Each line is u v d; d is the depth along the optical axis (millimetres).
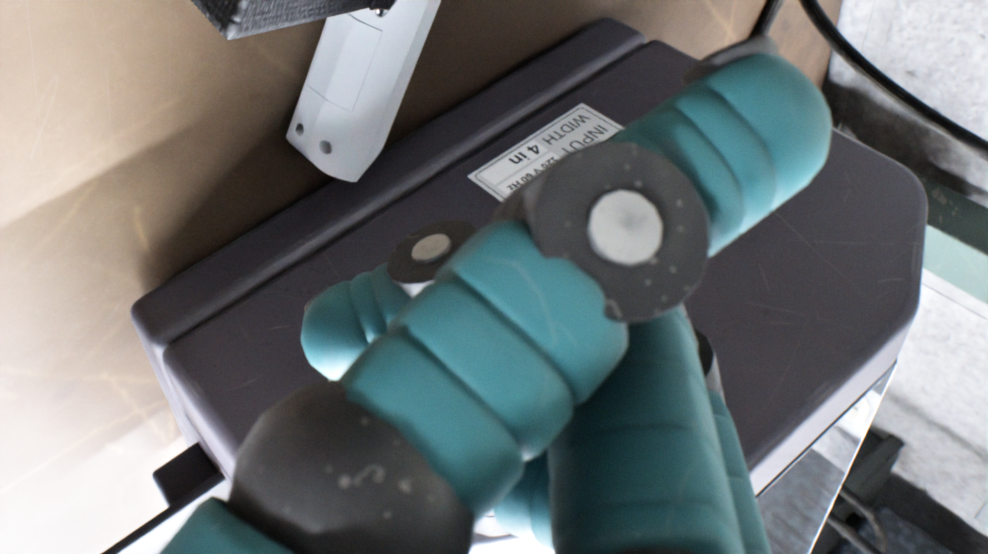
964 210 542
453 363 68
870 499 742
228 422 287
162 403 378
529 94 378
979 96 530
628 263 70
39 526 372
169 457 398
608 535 66
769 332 279
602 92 372
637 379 77
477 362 68
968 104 538
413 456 65
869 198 310
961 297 608
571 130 358
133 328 347
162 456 395
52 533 379
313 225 343
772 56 80
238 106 323
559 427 71
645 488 68
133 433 377
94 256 319
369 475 64
